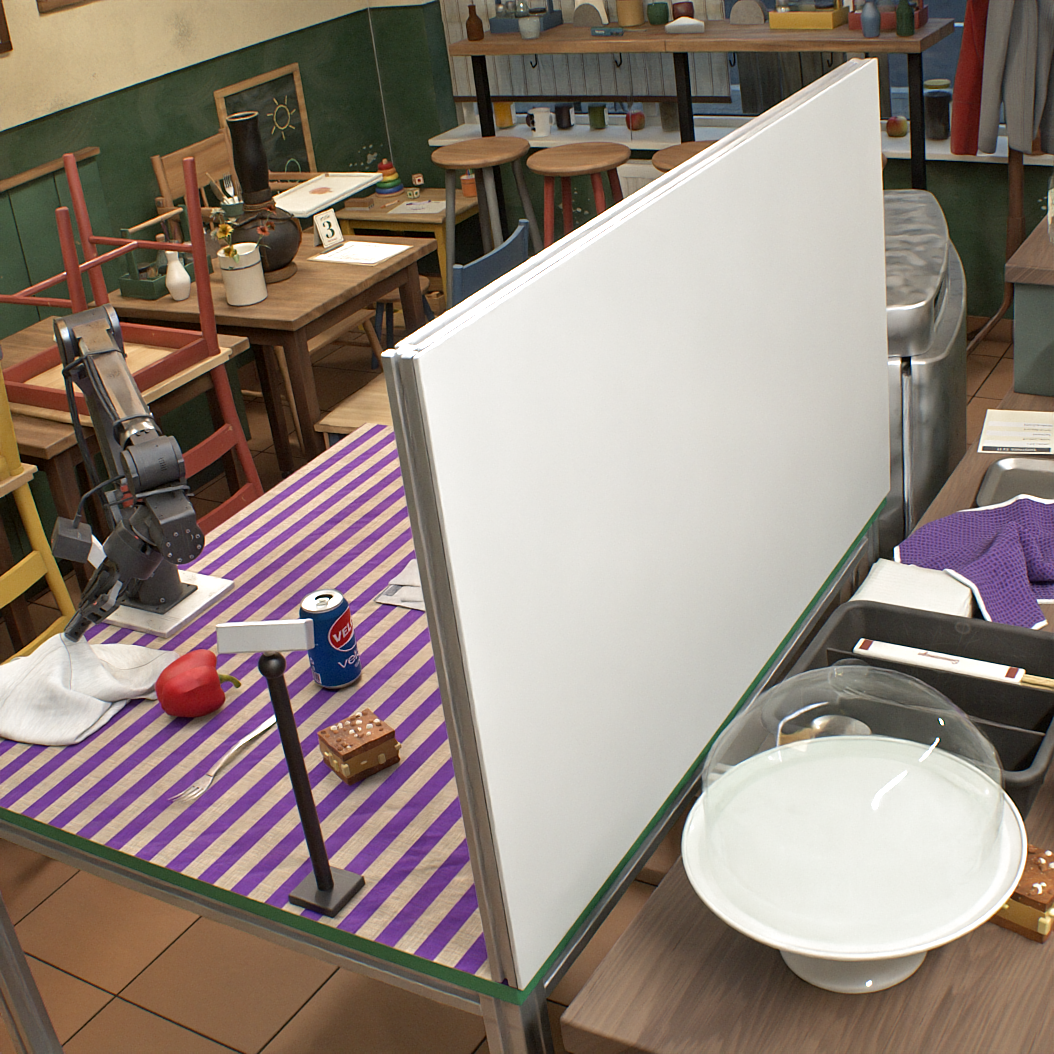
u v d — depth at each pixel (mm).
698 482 1601
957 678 1476
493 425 1226
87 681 1962
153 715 1925
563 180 4758
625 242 1384
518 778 1342
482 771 1293
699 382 1570
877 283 2052
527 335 1253
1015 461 1986
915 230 2795
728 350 1626
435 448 1157
